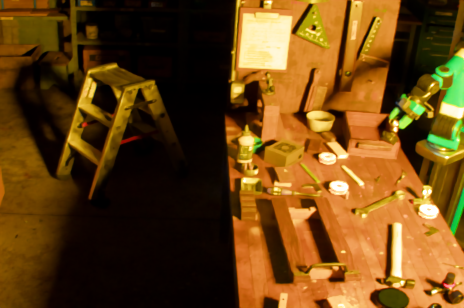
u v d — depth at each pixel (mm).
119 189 3752
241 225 2004
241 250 1880
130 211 3538
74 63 5014
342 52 2707
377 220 2072
